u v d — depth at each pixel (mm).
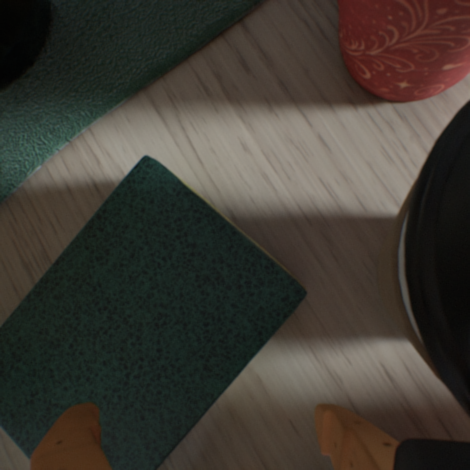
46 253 174
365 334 148
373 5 105
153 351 128
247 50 168
